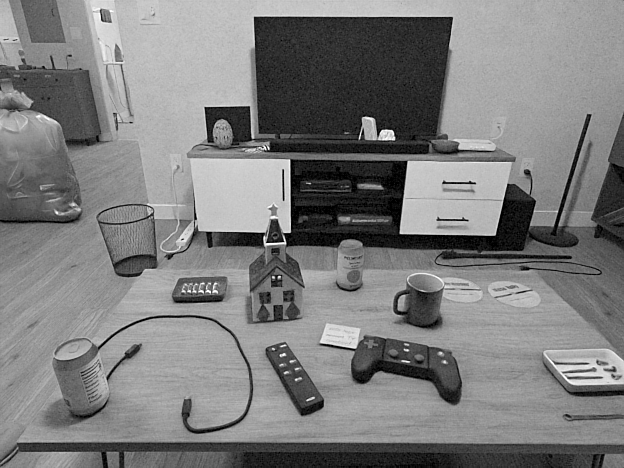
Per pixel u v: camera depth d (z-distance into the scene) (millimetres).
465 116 2304
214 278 1037
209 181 2032
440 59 1977
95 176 3533
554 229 2357
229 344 827
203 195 2065
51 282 1900
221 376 745
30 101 2465
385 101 2069
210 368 764
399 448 626
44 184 2480
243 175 2012
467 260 2124
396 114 2094
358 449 626
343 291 1014
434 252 2208
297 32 1948
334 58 1991
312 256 2157
